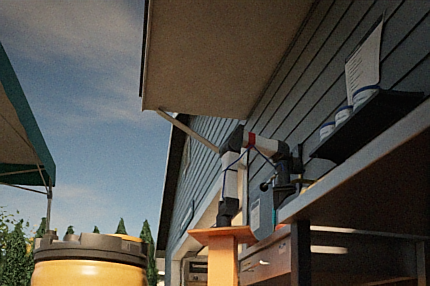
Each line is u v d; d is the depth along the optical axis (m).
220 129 4.174
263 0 1.947
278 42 2.238
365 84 1.473
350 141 1.494
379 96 1.172
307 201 0.803
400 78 1.286
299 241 0.911
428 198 0.720
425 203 0.750
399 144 0.512
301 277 0.901
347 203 0.783
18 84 2.230
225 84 2.715
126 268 2.657
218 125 4.318
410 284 1.217
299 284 0.898
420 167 0.581
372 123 1.339
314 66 1.940
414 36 1.274
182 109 3.075
